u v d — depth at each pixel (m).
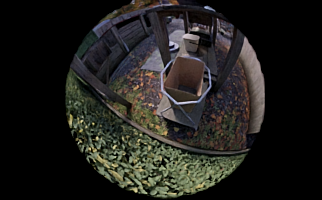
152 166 0.212
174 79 0.468
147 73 1.072
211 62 0.705
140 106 0.893
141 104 0.894
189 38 0.647
